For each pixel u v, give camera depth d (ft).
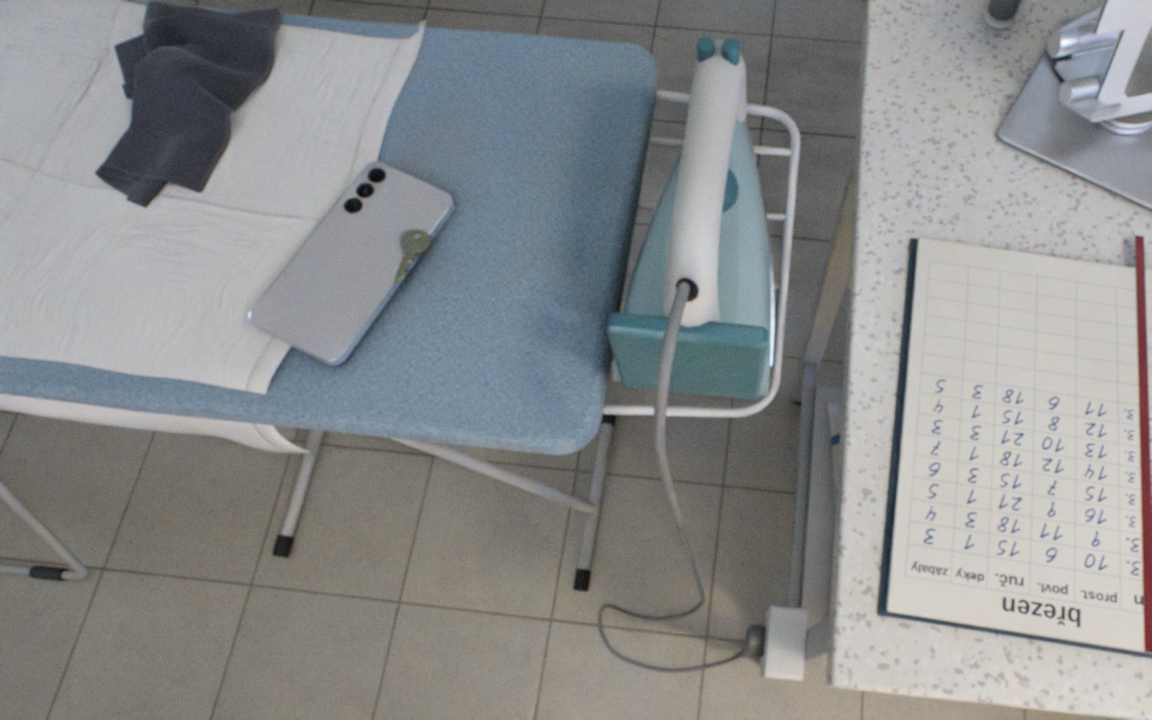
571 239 1.786
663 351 1.192
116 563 4.504
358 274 1.710
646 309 1.519
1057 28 1.978
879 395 1.725
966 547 1.585
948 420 1.677
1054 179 1.917
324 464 4.704
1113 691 1.517
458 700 4.253
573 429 1.635
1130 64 1.743
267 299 1.672
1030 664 1.535
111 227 1.795
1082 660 1.537
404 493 4.643
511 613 4.409
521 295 1.737
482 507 4.614
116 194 1.826
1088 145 1.931
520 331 1.707
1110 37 1.971
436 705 4.244
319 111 1.906
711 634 4.372
